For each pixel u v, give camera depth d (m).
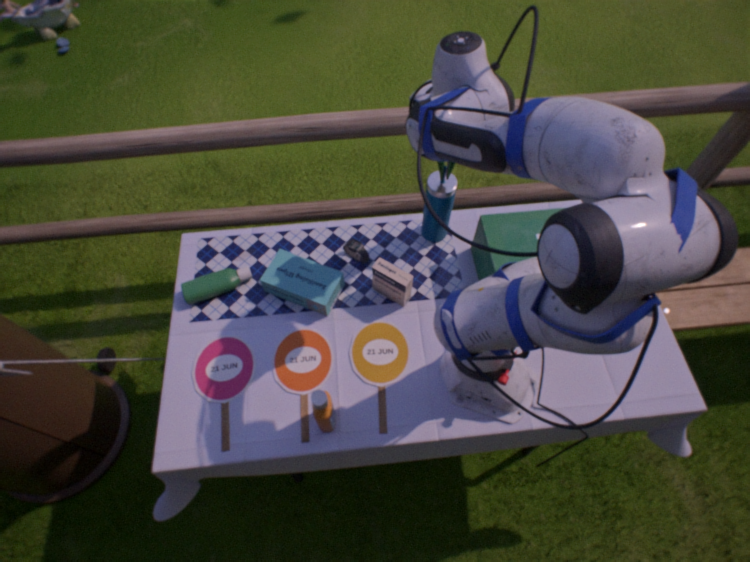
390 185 2.361
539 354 1.147
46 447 1.402
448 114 0.761
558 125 0.560
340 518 1.629
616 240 0.464
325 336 1.169
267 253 1.290
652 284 0.494
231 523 1.620
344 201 1.898
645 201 0.498
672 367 1.131
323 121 1.496
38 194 2.346
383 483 1.685
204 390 1.097
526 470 1.708
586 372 1.124
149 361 1.912
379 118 1.503
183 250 1.296
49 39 2.970
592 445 1.752
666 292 1.566
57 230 1.805
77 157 1.474
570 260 0.480
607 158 0.504
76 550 1.579
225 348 1.149
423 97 0.928
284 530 1.610
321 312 1.190
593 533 1.608
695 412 1.092
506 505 1.650
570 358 1.142
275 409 1.078
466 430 1.056
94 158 1.482
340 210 1.882
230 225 1.869
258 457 1.026
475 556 1.573
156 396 1.823
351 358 1.137
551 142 0.565
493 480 1.691
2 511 1.637
